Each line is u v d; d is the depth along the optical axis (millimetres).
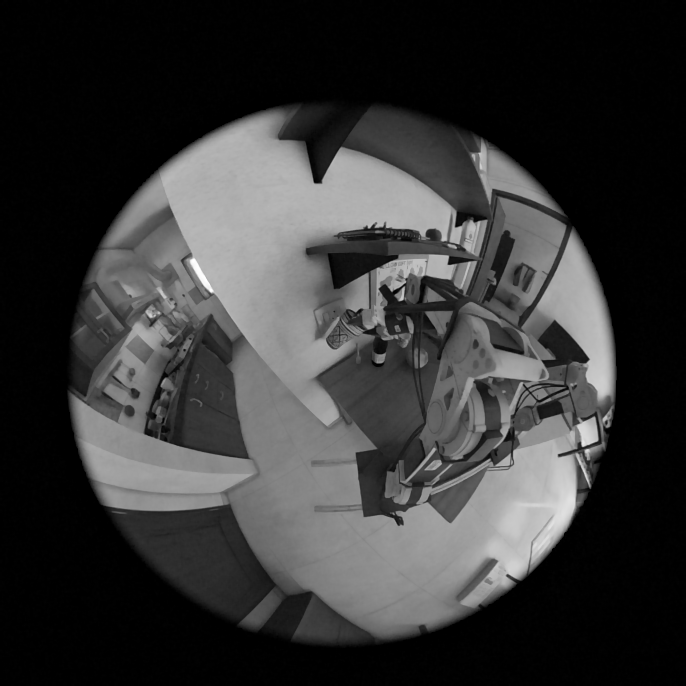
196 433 577
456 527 413
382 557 411
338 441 1067
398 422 410
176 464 291
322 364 550
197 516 325
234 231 119
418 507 630
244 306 238
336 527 628
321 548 508
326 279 319
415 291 165
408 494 155
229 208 79
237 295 211
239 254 157
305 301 331
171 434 373
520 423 174
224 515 545
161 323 806
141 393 391
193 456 433
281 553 450
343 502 758
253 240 154
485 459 250
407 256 394
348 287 378
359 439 1055
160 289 649
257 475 912
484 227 455
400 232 136
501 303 2309
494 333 62
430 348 569
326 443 1068
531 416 140
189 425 549
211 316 1651
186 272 933
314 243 229
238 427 1151
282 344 375
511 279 1658
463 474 244
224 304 203
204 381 963
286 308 311
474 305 92
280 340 362
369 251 132
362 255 208
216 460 593
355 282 379
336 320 434
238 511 665
